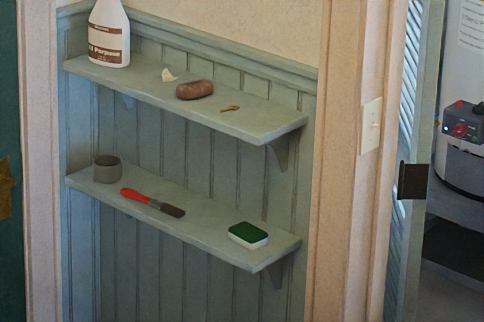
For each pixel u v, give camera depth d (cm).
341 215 251.1
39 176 287.4
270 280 266.5
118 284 310.6
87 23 289.5
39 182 287.8
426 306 404.7
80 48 290.8
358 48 239.1
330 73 244.8
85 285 311.7
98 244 312.0
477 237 452.4
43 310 299.0
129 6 284.3
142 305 305.7
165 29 274.2
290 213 263.3
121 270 308.4
